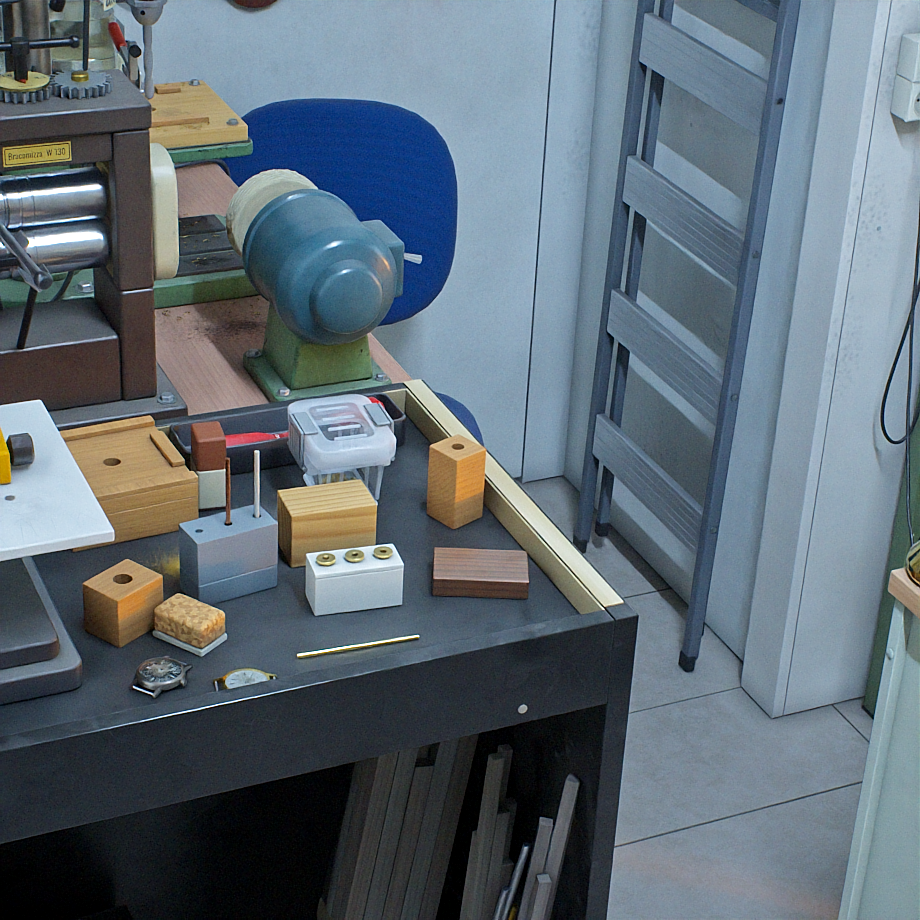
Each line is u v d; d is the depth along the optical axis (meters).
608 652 1.633
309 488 1.727
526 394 3.843
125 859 2.085
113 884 2.093
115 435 1.805
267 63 3.308
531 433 3.891
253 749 1.525
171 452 1.773
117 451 1.780
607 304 3.486
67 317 1.932
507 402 3.833
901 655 2.294
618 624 1.623
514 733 1.851
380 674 1.543
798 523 3.124
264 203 2.071
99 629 1.601
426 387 1.958
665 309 3.486
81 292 2.153
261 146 3.114
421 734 1.589
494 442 3.864
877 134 2.830
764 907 2.900
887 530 3.208
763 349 3.213
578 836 1.756
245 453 1.839
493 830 1.848
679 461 3.528
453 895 2.070
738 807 3.097
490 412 3.827
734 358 3.132
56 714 1.515
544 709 1.632
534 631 1.599
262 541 1.655
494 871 1.874
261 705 1.508
